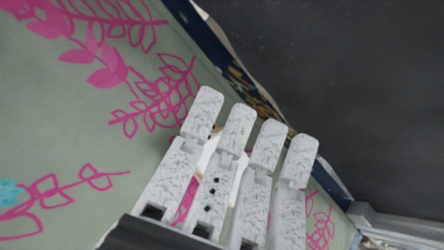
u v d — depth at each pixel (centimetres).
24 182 18.1
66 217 19.1
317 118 28.2
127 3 22.0
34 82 18.6
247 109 12.3
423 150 25.3
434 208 30.7
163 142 23.0
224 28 26.6
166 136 23.2
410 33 18.2
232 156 11.8
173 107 23.7
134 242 6.0
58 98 19.1
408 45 18.6
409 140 24.9
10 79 18.2
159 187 9.2
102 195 20.3
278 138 12.4
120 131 21.1
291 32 21.9
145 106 22.3
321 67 23.3
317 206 34.1
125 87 21.5
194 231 9.0
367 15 18.4
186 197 24.0
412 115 22.4
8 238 17.8
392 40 18.8
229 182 10.7
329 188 35.7
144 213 8.7
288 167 12.4
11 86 18.2
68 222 19.1
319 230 34.1
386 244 146.8
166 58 23.5
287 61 24.6
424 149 25.1
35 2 19.2
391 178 30.6
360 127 26.3
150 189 9.0
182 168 10.2
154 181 9.3
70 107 19.4
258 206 10.5
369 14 18.3
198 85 25.2
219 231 9.2
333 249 35.5
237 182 23.6
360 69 21.3
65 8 19.9
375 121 24.6
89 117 20.0
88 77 20.1
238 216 9.9
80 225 19.5
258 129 29.1
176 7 24.4
